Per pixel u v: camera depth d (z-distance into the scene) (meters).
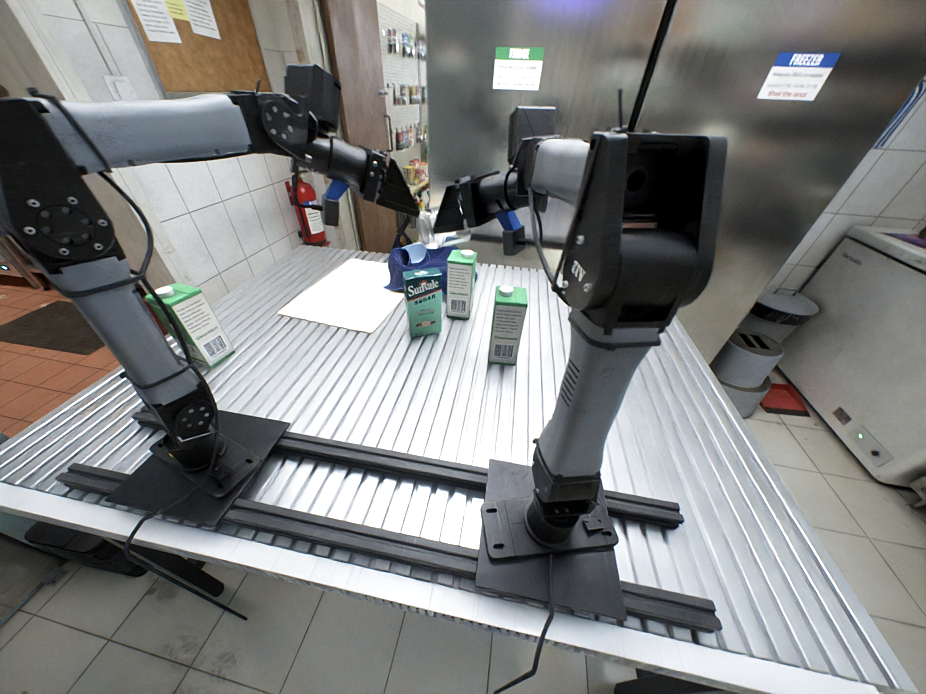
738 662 0.383
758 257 1.210
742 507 0.526
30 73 0.974
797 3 0.823
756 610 0.425
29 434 0.595
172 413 0.432
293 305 0.956
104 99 1.100
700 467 0.581
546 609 0.418
